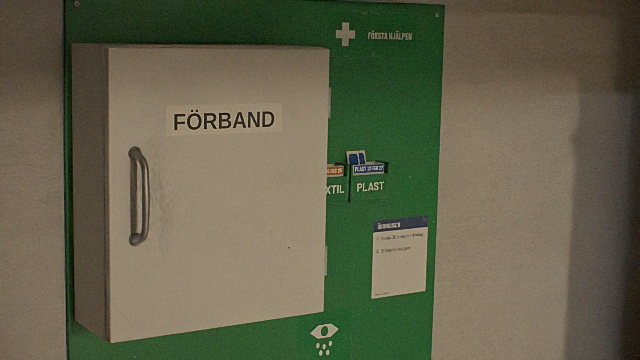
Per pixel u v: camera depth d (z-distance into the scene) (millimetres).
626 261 2419
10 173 1616
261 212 1682
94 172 1579
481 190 2146
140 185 1562
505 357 2248
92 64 1560
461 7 2054
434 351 2135
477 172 2134
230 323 1678
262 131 1663
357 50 1922
